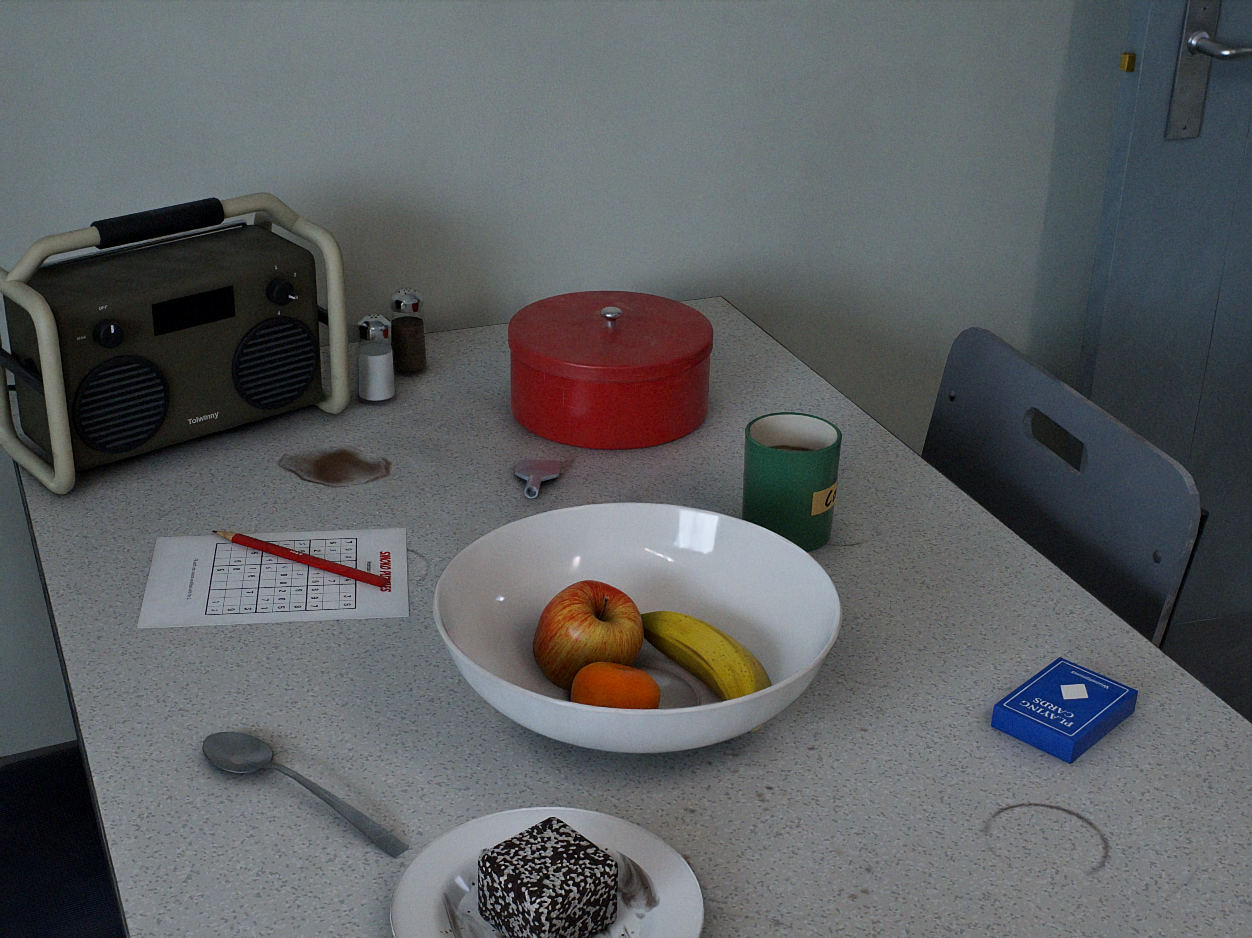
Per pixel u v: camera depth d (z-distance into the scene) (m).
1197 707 1.332
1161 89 2.029
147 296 1.577
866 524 1.579
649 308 1.792
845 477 1.662
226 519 1.559
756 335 1.970
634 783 1.232
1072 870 1.159
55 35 1.709
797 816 1.203
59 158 1.758
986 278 2.252
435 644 1.385
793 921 1.108
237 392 1.672
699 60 1.975
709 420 1.767
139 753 1.249
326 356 1.888
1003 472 1.773
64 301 1.544
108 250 1.644
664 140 2.000
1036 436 2.394
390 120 1.870
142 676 1.336
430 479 1.638
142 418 1.615
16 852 1.527
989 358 1.799
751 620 1.347
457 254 1.963
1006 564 1.521
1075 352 2.358
